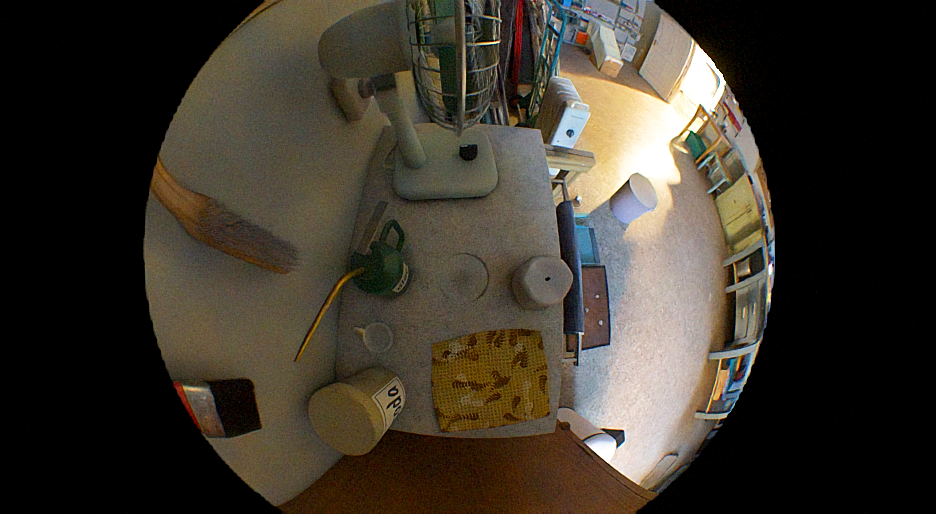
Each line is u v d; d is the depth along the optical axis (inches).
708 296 41.93
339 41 4.92
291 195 8.28
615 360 39.82
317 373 9.92
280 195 7.53
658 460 24.05
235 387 3.24
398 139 12.20
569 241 15.71
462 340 12.35
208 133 2.83
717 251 46.73
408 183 14.26
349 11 7.08
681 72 47.34
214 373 3.16
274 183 7.03
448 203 15.22
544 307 12.55
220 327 4.14
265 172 6.37
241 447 2.41
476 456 12.49
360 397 7.21
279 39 3.78
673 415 30.83
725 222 46.88
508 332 12.47
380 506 5.44
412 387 11.57
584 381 38.94
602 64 73.75
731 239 42.87
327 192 11.29
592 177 54.91
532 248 14.11
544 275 10.97
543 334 12.41
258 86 4.31
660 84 73.84
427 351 12.27
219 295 4.33
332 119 10.34
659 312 42.43
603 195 53.06
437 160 14.82
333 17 6.16
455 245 14.26
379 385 9.24
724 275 43.38
